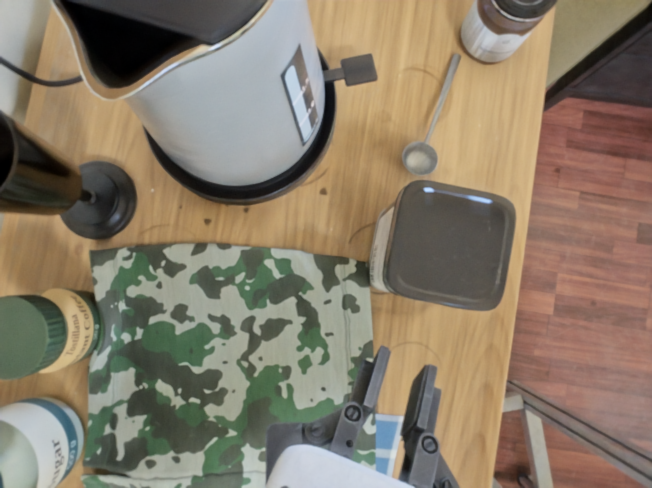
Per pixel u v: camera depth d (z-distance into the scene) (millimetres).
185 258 387
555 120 1281
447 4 409
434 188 279
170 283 385
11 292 390
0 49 384
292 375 379
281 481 190
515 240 393
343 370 380
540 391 1225
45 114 402
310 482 190
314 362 380
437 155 386
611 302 1242
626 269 1249
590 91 1054
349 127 401
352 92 403
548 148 1275
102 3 182
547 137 1277
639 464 685
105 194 373
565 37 834
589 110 1283
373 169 398
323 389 378
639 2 722
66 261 392
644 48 855
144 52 335
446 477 215
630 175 1268
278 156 328
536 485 1088
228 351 381
